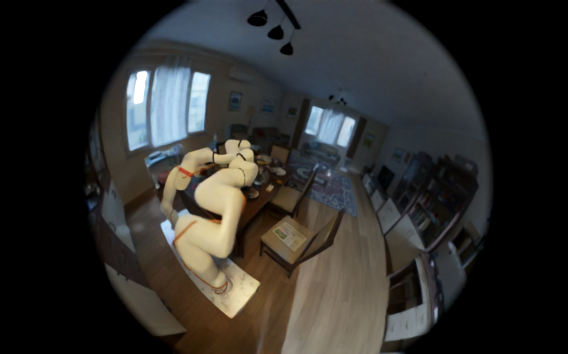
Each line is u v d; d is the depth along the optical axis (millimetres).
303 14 317
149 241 630
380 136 3793
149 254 511
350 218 2169
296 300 802
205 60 1081
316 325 533
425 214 1000
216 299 349
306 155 4527
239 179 405
